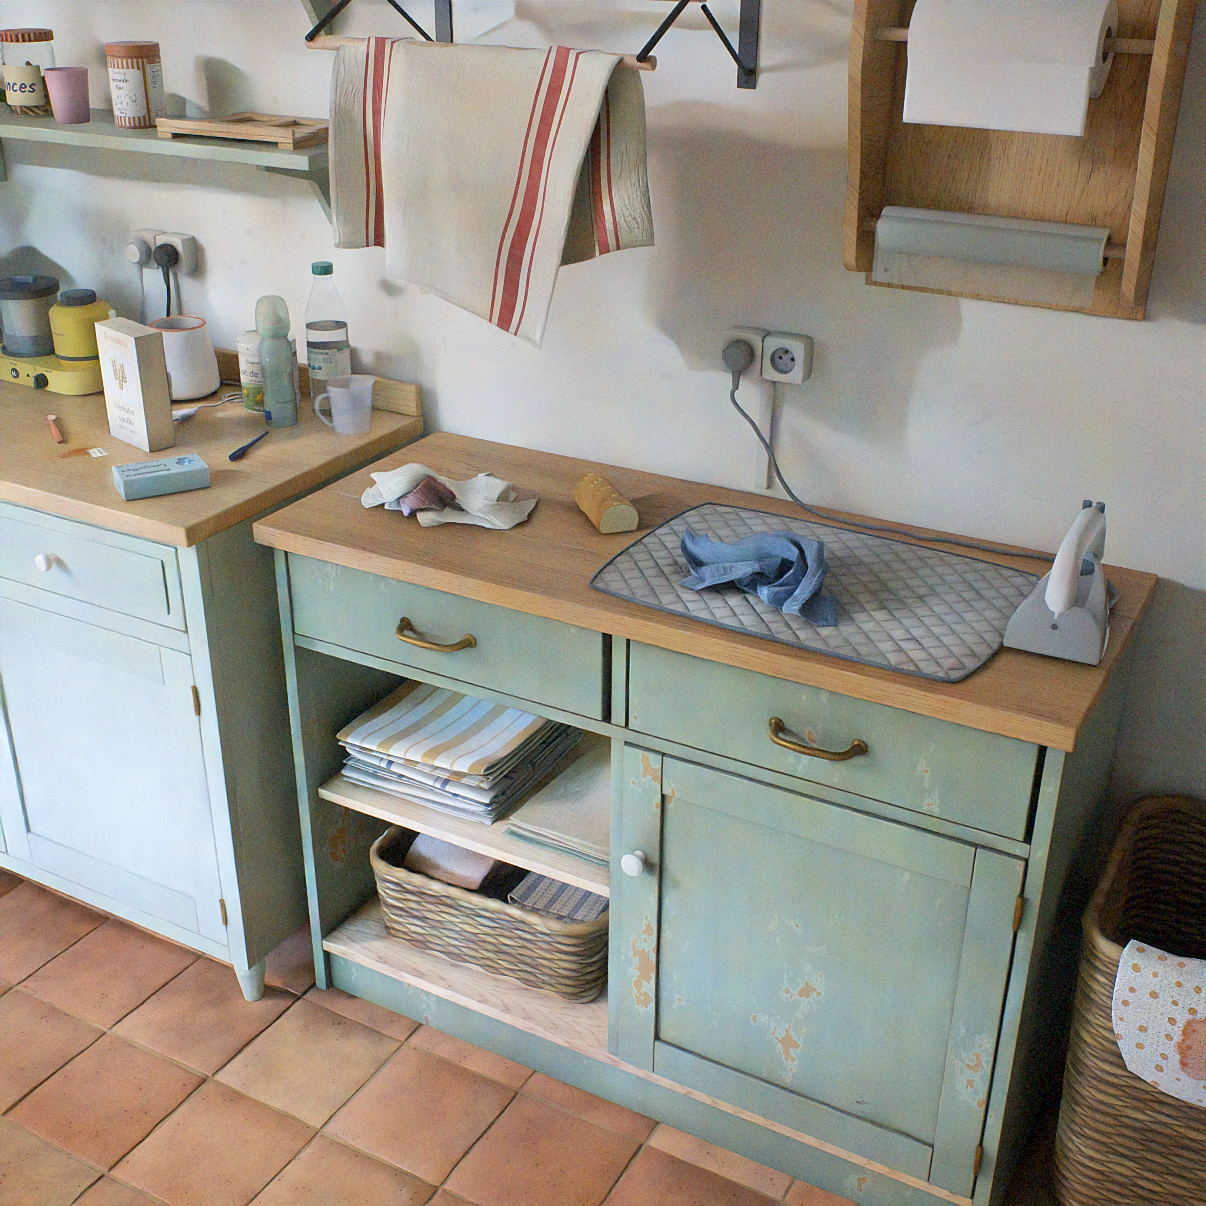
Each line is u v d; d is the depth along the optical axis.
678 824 2.021
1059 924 2.007
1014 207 1.936
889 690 1.743
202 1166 2.204
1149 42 1.698
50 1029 2.467
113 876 2.555
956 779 1.770
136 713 2.359
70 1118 2.289
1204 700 2.079
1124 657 1.990
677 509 2.222
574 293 2.331
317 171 2.406
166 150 2.330
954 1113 1.968
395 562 2.054
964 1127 1.969
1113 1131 1.913
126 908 2.573
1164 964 1.763
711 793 1.963
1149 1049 1.808
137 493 2.186
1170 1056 1.792
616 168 1.876
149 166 2.666
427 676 2.148
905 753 1.792
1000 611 1.897
